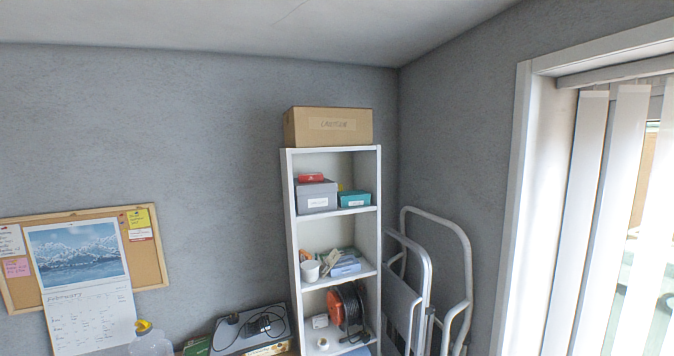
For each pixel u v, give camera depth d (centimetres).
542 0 59.3
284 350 101.8
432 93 102.2
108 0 56.8
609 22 47.9
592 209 66.0
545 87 66.1
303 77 107.8
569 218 66.8
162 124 91.7
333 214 91.6
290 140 90.7
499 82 73.3
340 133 88.8
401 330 105.7
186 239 101.3
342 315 106.2
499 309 78.8
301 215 88.5
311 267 96.0
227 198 104.6
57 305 86.6
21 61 74.2
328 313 127.0
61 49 77.4
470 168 87.2
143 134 90.0
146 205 92.8
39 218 81.3
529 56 64.1
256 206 109.6
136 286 96.3
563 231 67.6
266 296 118.2
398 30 81.4
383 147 128.3
